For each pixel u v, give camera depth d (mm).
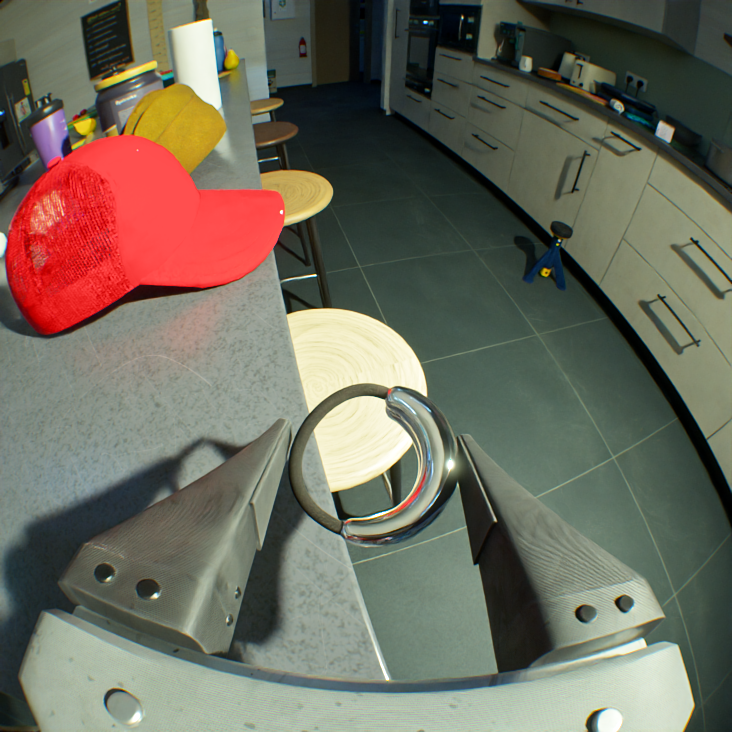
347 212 2019
